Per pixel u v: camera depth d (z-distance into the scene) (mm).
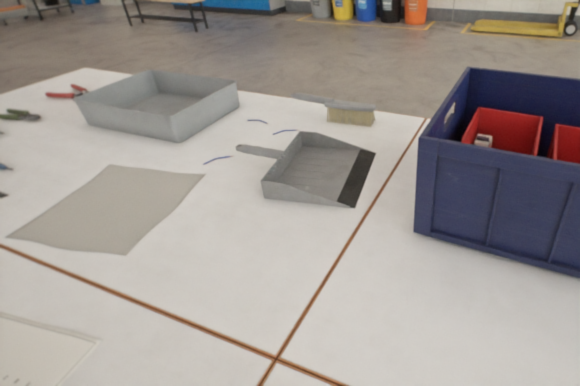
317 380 509
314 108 1268
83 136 1125
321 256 700
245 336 566
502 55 4599
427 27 5905
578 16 5523
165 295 632
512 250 670
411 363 527
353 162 967
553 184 574
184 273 671
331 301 616
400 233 748
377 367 523
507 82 895
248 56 4754
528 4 5679
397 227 763
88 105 1124
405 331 568
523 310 595
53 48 5246
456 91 800
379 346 549
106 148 1061
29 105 1333
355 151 1013
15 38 5778
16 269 686
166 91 1384
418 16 5982
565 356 531
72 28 6299
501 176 596
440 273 661
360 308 604
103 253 716
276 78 4047
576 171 541
